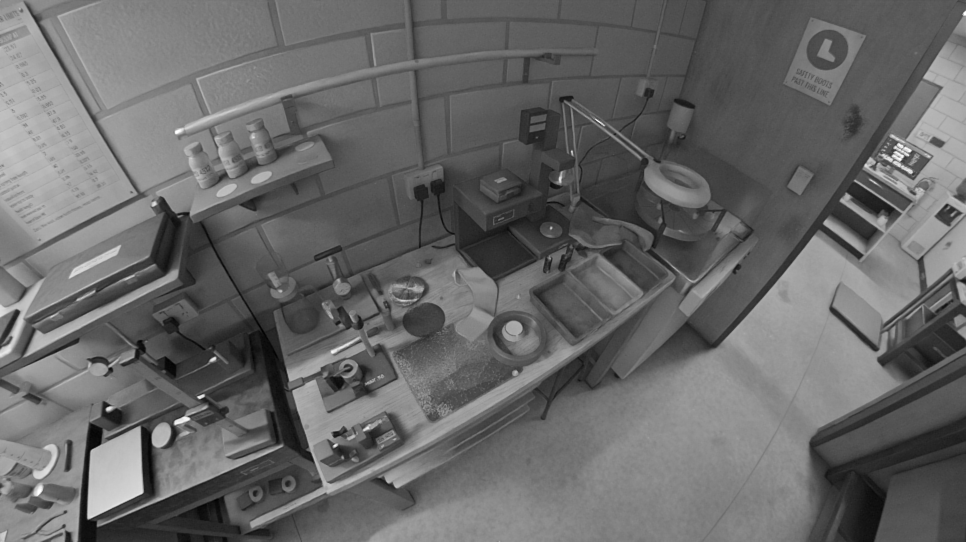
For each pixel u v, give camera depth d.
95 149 0.409
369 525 1.215
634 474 1.376
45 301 0.358
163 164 0.527
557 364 0.843
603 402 1.652
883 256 2.617
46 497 0.394
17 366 0.324
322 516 1.218
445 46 0.738
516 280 1.041
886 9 0.538
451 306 0.968
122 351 0.681
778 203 1.218
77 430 0.574
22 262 0.396
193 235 0.664
